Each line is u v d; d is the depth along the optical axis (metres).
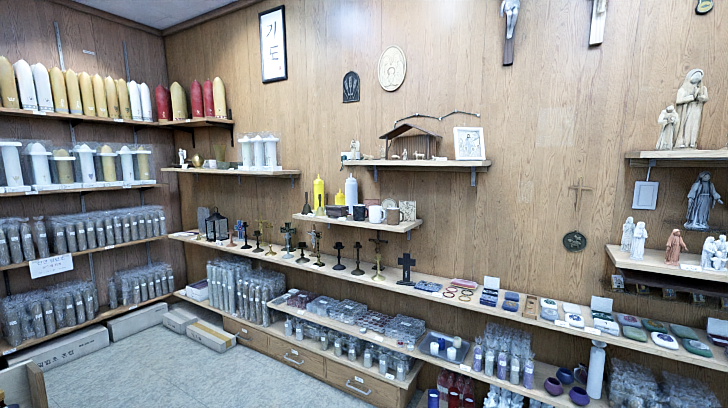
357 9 1.929
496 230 1.677
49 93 2.213
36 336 2.258
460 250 1.792
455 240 1.800
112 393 2.040
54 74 2.228
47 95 2.201
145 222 2.801
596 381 1.383
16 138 2.257
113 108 2.526
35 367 1.032
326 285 2.360
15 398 1.040
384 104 1.918
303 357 2.190
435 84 1.742
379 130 1.959
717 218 1.246
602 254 1.451
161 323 2.894
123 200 2.834
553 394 1.404
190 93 2.920
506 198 1.630
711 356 1.119
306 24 2.140
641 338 1.213
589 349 1.529
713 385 1.319
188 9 2.557
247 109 2.553
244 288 2.458
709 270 1.101
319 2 2.063
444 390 1.822
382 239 2.052
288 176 2.391
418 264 1.941
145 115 2.728
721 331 1.230
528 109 1.527
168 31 2.916
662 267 1.135
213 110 2.670
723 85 1.193
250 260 2.790
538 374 1.551
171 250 3.226
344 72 2.035
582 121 1.424
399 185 1.937
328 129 2.161
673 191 1.300
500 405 1.551
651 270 1.152
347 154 2.056
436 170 1.785
